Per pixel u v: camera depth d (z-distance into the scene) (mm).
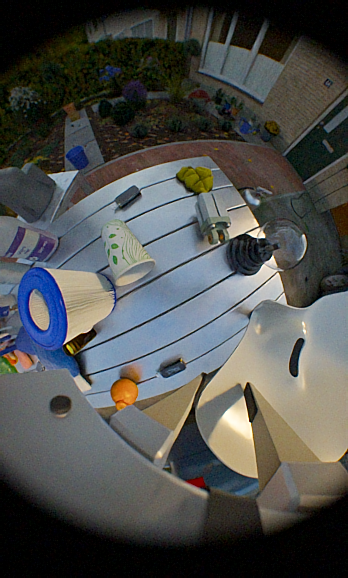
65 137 719
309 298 1223
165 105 978
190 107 933
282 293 273
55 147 705
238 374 65
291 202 1195
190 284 234
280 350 67
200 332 235
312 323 66
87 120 759
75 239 202
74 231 201
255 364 70
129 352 214
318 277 1281
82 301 114
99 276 184
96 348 204
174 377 226
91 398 190
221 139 1079
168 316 227
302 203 1278
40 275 73
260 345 77
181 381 228
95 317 141
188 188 237
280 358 65
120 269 146
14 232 95
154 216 226
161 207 228
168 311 231
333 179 723
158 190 228
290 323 71
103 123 811
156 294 225
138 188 207
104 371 204
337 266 1501
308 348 61
